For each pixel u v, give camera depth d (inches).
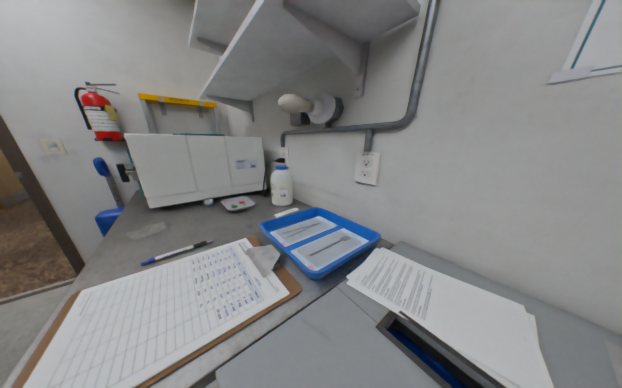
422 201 14.96
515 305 10.01
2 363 28.78
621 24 7.32
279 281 12.26
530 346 7.99
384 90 15.56
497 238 11.72
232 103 36.24
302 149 27.17
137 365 7.60
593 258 9.01
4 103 32.69
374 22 12.90
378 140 16.97
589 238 8.99
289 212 24.69
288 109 16.94
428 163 14.02
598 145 8.29
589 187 8.69
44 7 32.34
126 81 40.91
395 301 10.23
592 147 8.42
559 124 8.99
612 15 7.43
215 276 12.69
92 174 41.91
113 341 8.51
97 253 15.52
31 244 61.98
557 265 9.97
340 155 21.23
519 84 9.73
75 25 34.80
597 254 8.90
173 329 9.08
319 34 13.00
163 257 14.82
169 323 9.38
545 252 10.22
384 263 13.45
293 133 27.04
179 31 43.78
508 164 10.66
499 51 10.04
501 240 11.59
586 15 7.86
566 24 8.30
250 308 10.26
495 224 11.66
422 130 13.88
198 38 30.21
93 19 35.84
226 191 30.20
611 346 8.05
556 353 7.78
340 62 18.55
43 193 38.10
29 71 33.27
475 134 11.53
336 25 13.25
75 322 9.41
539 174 9.82
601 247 8.77
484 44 10.43
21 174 35.74
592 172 8.55
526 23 9.15
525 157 10.08
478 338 8.31
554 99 8.96
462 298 10.44
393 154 16.10
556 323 9.08
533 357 7.58
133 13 38.68
